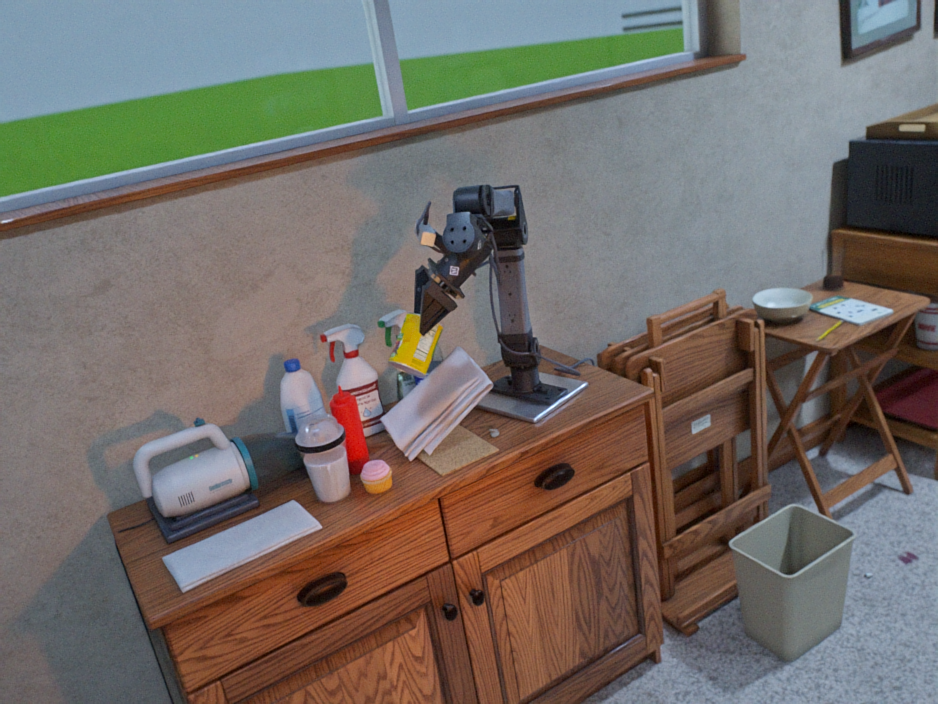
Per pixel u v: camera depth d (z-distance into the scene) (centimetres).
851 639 211.4
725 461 238.6
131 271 161.9
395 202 188.3
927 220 246.3
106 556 172.9
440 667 172.0
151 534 158.3
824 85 255.8
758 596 206.6
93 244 157.1
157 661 172.9
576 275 221.7
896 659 203.2
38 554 165.5
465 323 206.5
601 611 193.9
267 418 184.5
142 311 164.8
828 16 249.3
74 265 156.3
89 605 173.5
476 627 174.0
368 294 190.4
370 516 152.2
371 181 184.0
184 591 138.9
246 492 164.6
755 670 206.9
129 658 181.0
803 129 255.6
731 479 242.2
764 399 231.7
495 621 177.9
